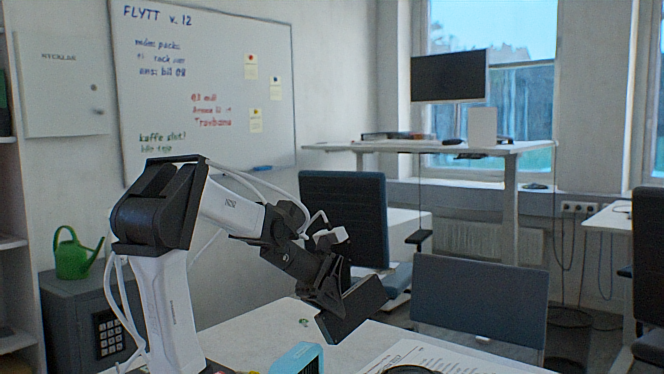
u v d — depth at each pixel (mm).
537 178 3661
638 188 1595
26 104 2061
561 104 3272
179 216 672
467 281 1529
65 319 1909
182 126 2727
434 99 3340
